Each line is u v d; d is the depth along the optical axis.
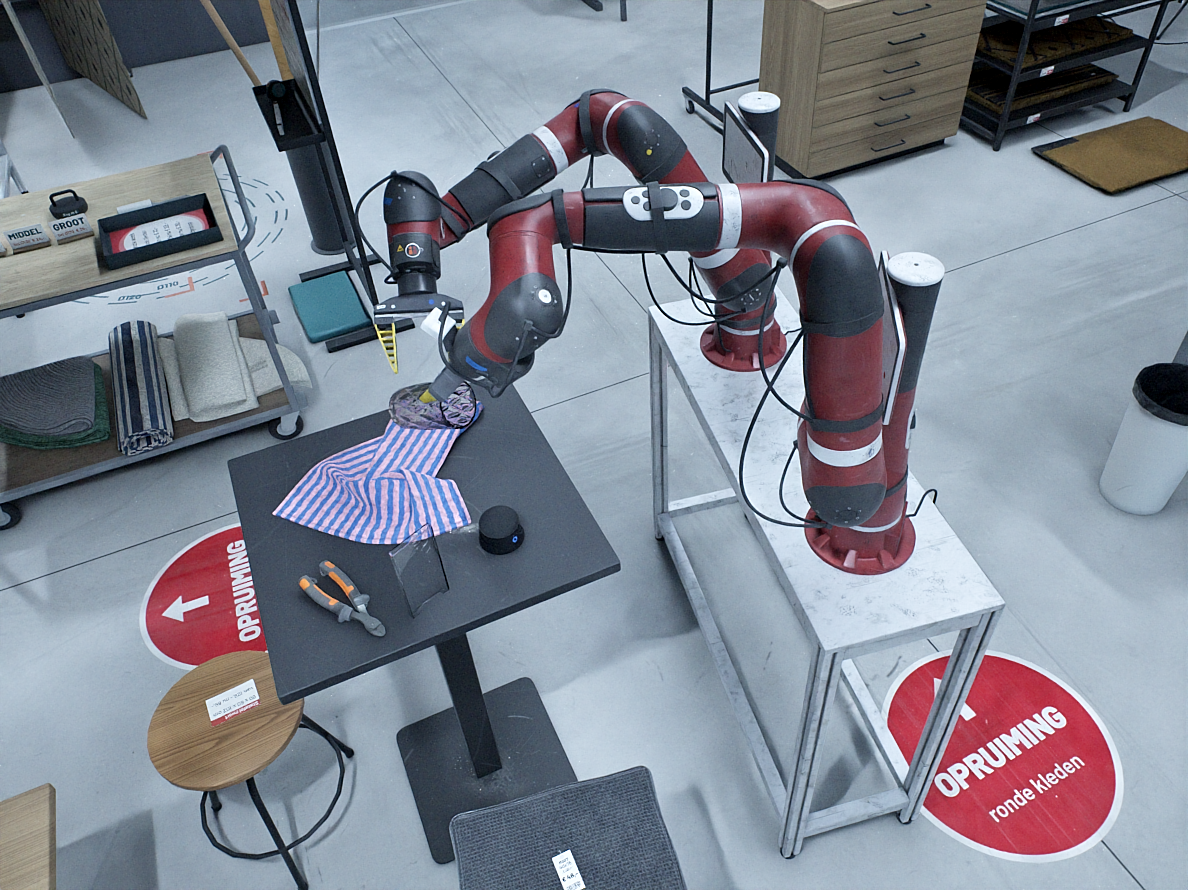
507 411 1.906
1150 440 2.726
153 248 2.742
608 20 6.379
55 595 2.919
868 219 4.309
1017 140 4.793
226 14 6.194
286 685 1.456
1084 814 2.255
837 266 1.127
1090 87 4.867
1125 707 2.454
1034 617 2.671
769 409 2.043
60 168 5.122
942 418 3.299
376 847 2.283
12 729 2.579
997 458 3.141
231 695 2.044
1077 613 2.674
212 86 5.872
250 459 1.840
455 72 5.848
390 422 1.875
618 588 2.822
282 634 1.527
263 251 4.377
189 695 2.051
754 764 2.388
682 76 5.621
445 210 1.621
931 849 2.212
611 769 2.398
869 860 2.201
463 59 5.998
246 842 2.310
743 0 6.525
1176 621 2.639
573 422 3.385
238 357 3.442
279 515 1.719
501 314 1.160
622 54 5.924
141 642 2.769
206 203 2.970
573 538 1.646
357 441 1.863
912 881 2.162
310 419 3.473
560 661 2.643
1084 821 2.243
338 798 2.225
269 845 2.302
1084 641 2.606
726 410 2.048
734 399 2.074
